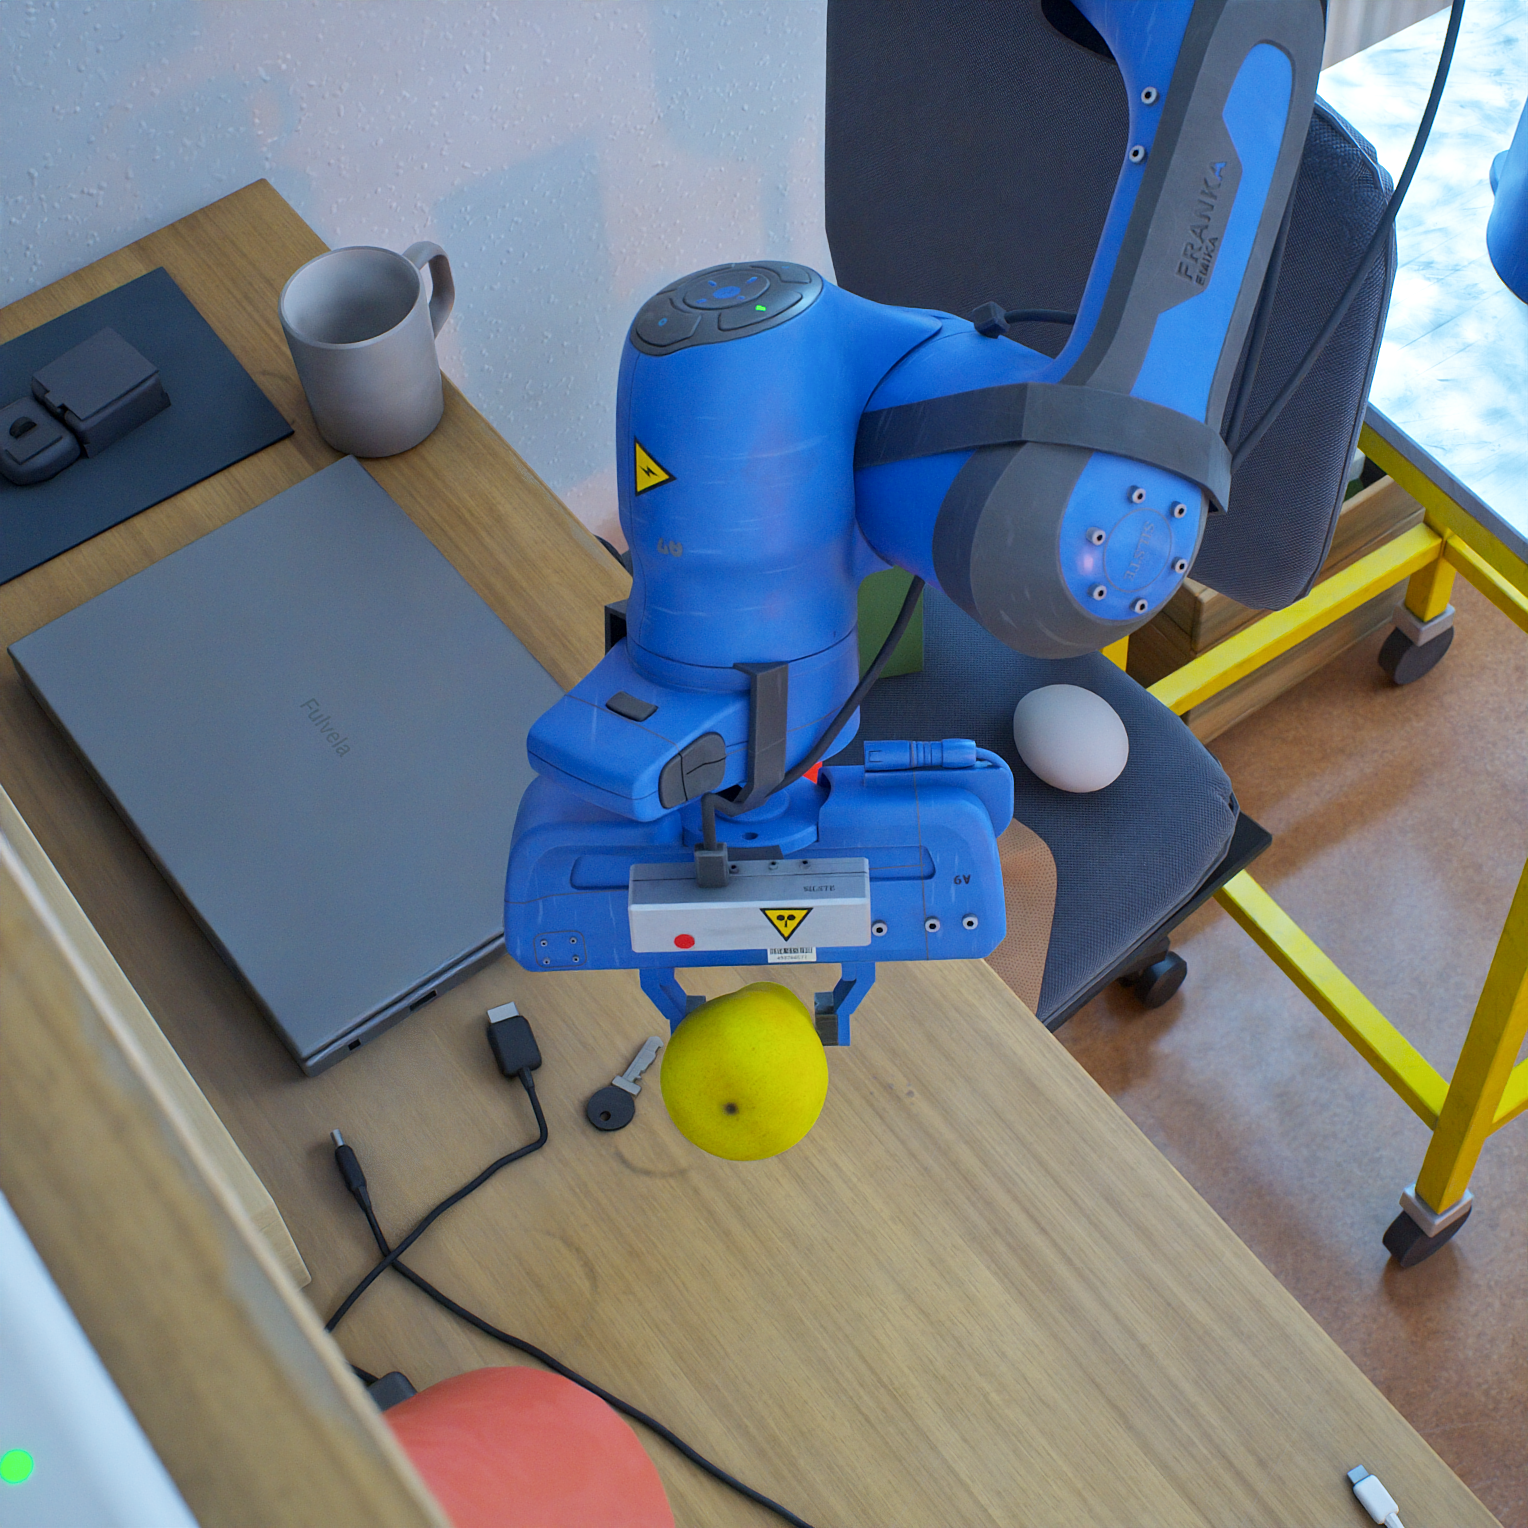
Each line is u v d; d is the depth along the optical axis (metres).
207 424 1.497
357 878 1.267
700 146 1.892
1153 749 1.615
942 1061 1.217
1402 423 1.400
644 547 0.919
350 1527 0.355
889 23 1.463
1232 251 0.878
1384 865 2.137
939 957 1.011
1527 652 2.262
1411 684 2.249
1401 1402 1.857
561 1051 1.233
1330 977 1.843
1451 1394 1.858
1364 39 2.098
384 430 1.454
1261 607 1.511
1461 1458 1.828
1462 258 1.475
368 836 1.282
